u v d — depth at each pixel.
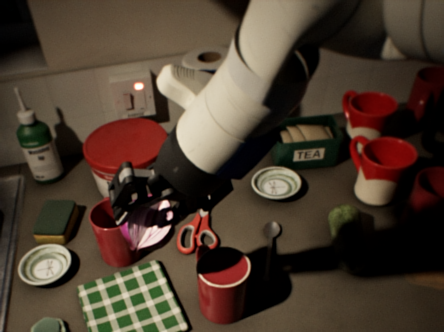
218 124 0.369
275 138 0.381
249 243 0.802
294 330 0.677
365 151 0.801
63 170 0.974
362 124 0.874
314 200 0.858
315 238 0.794
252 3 0.305
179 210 0.558
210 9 0.838
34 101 0.924
